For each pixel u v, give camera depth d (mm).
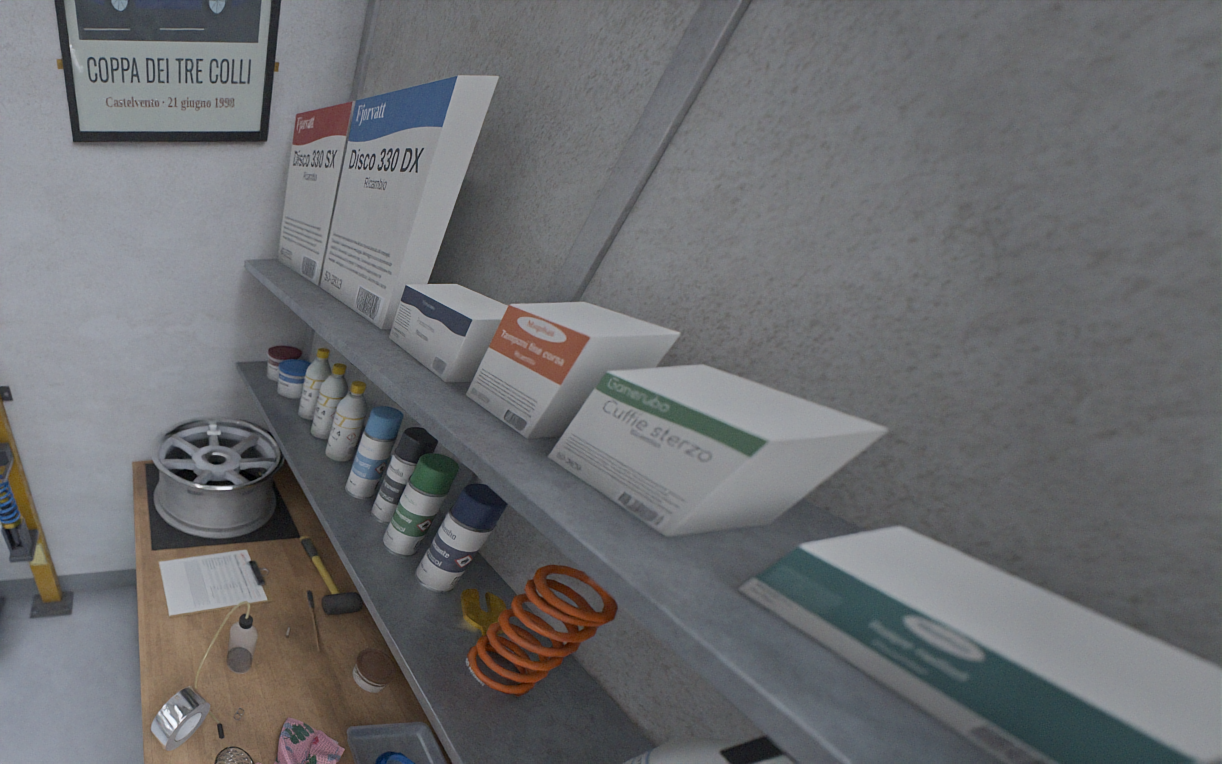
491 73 725
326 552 1385
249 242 1346
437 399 574
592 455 418
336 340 776
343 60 1097
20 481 1766
